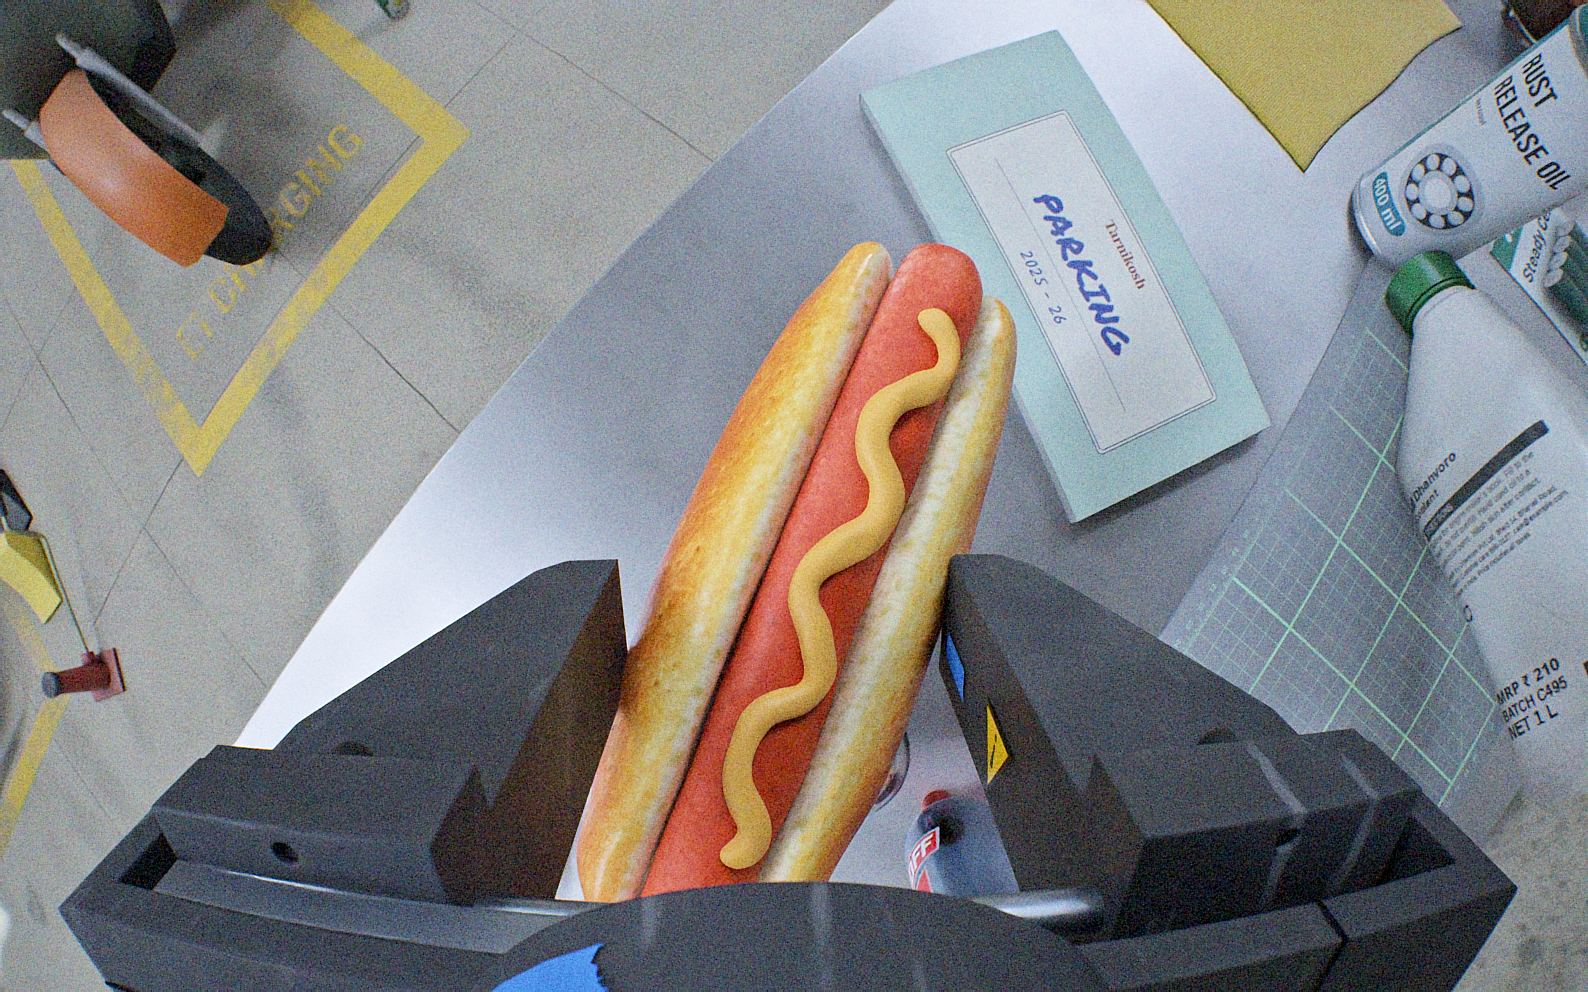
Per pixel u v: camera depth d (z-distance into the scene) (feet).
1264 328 0.984
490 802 0.239
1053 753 0.265
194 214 2.901
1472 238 0.790
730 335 1.025
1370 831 0.192
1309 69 0.979
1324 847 0.193
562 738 0.325
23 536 3.940
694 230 1.030
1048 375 0.972
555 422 1.036
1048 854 0.264
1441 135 0.745
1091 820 0.226
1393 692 0.955
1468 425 0.758
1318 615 0.965
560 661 0.334
